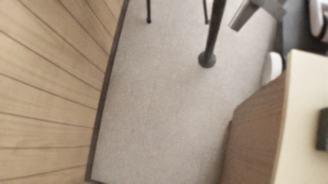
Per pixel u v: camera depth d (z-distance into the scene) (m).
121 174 1.387
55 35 0.824
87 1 1.003
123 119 1.434
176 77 1.443
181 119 1.405
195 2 1.504
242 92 1.396
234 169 0.960
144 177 1.373
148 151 1.394
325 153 0.467
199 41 1.463
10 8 0.571
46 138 0.875
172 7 1.512
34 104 0.771
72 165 1.131
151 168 1.378
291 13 1.266
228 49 1.441
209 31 1.035
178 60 1.457
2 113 0.622
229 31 1.457
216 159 1.353
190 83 1.431
